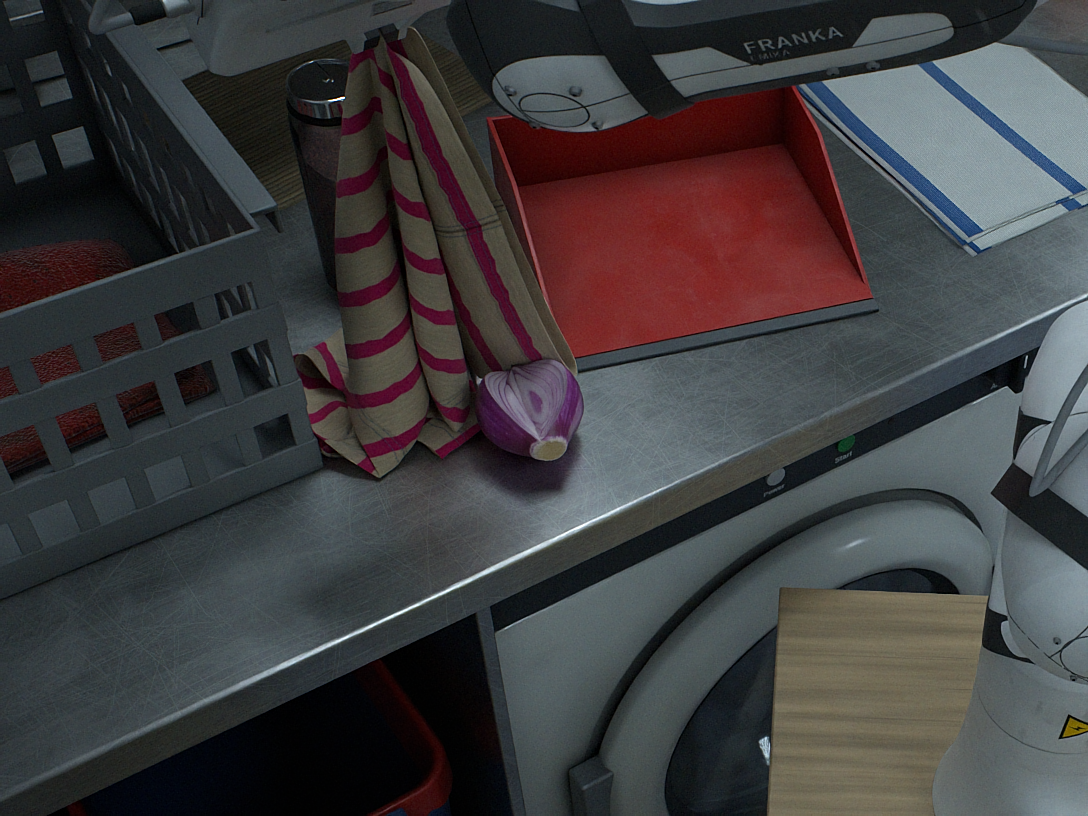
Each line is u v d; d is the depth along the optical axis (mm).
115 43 1085
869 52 724
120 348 1146
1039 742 1059
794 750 1212
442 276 1084
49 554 1037
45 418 973
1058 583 857
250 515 1101
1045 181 1412
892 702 1249
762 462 1202
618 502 1141
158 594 1052
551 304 1256
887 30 709
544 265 1284
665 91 740
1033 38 782
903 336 1280
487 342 1145
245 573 1070
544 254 1293
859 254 1313
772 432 1199
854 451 1416
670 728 1433
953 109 1469
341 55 1434
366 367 1104
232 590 1060
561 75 722
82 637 1025
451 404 1139
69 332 947
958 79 1500
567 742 1434
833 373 1245
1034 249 1364
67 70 1216
